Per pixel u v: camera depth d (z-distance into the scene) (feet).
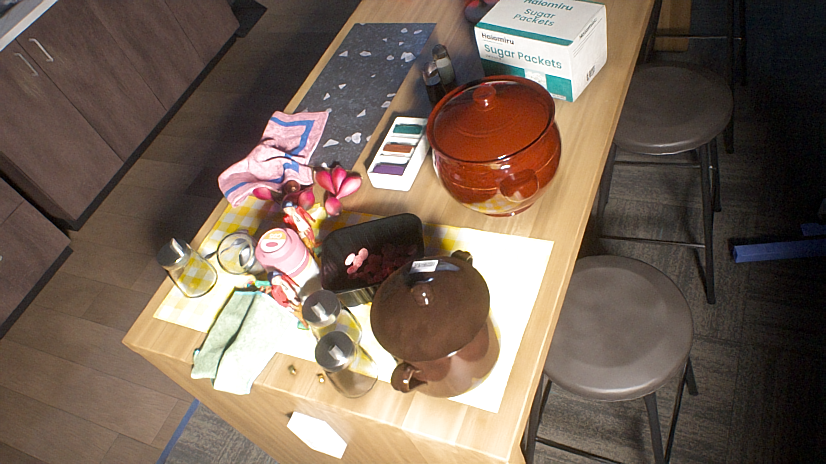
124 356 7.972
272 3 12.811
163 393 7.453
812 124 7.394
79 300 8.836
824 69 7.868
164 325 3.977
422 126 4.395
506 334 3.295
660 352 3.927
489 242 3.702
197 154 10.255
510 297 3.426
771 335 5.993
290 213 3.662
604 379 3.925
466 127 3.356
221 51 11.924
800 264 6.359
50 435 7.507
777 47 8.317
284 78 10.973
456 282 2.920
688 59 8.618
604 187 5.727
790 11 8.676
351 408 3.273
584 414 5.996
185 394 7.360
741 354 5.957
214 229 4.407
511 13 4.285
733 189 7.124
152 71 10.243
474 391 3.147
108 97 9.597
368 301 3.623
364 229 3.733
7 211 8.271
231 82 11.349
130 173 10.420
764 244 6.291
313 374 3.462
